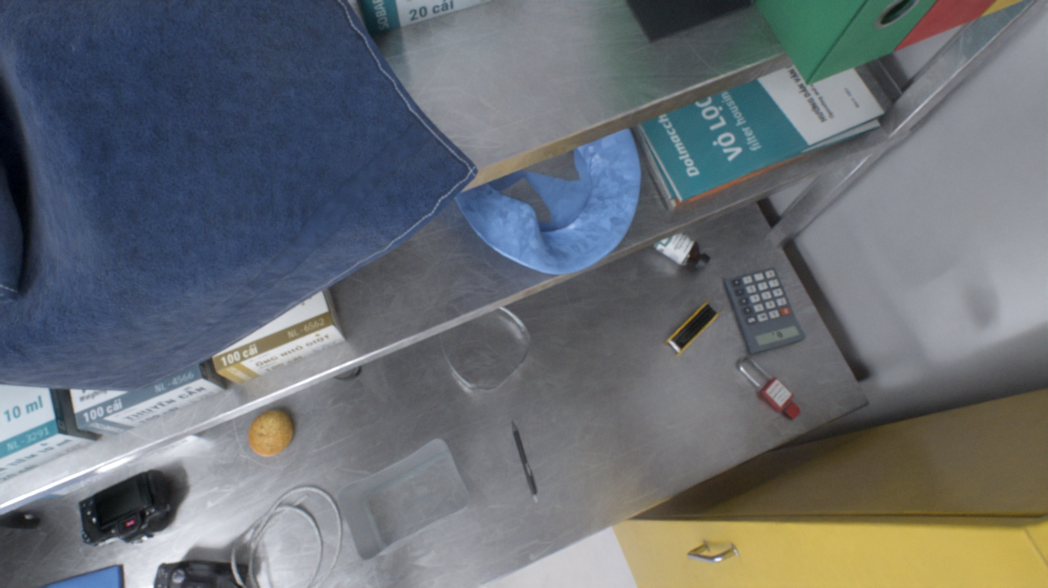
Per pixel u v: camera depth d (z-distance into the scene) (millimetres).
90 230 403
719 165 793
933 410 1094
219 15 392
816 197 1016
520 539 1063
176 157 414
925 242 983
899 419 1185
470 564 1050
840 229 1155
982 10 494
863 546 581
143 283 422
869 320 1167
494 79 484
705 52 493
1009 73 777
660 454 1106
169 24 384
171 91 400
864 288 1149
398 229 459
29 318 417
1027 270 843
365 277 775
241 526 1066
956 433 771
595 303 1187
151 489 1023
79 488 1083
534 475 1094
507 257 784
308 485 1086
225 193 429
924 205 960
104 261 409
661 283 1200
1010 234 847
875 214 1060
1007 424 699
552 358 1156
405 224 458
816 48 462
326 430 1114
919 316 1048
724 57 492
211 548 1055
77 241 407
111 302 421
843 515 632
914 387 1118
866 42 459
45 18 371
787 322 1163
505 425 1119
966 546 454
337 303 765
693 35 498
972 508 471
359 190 447
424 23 499
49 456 694
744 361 1156
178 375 672
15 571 1044
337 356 746
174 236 424
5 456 646
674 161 794
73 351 436
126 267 414
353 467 1096
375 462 1099
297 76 431
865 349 1206
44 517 1069
